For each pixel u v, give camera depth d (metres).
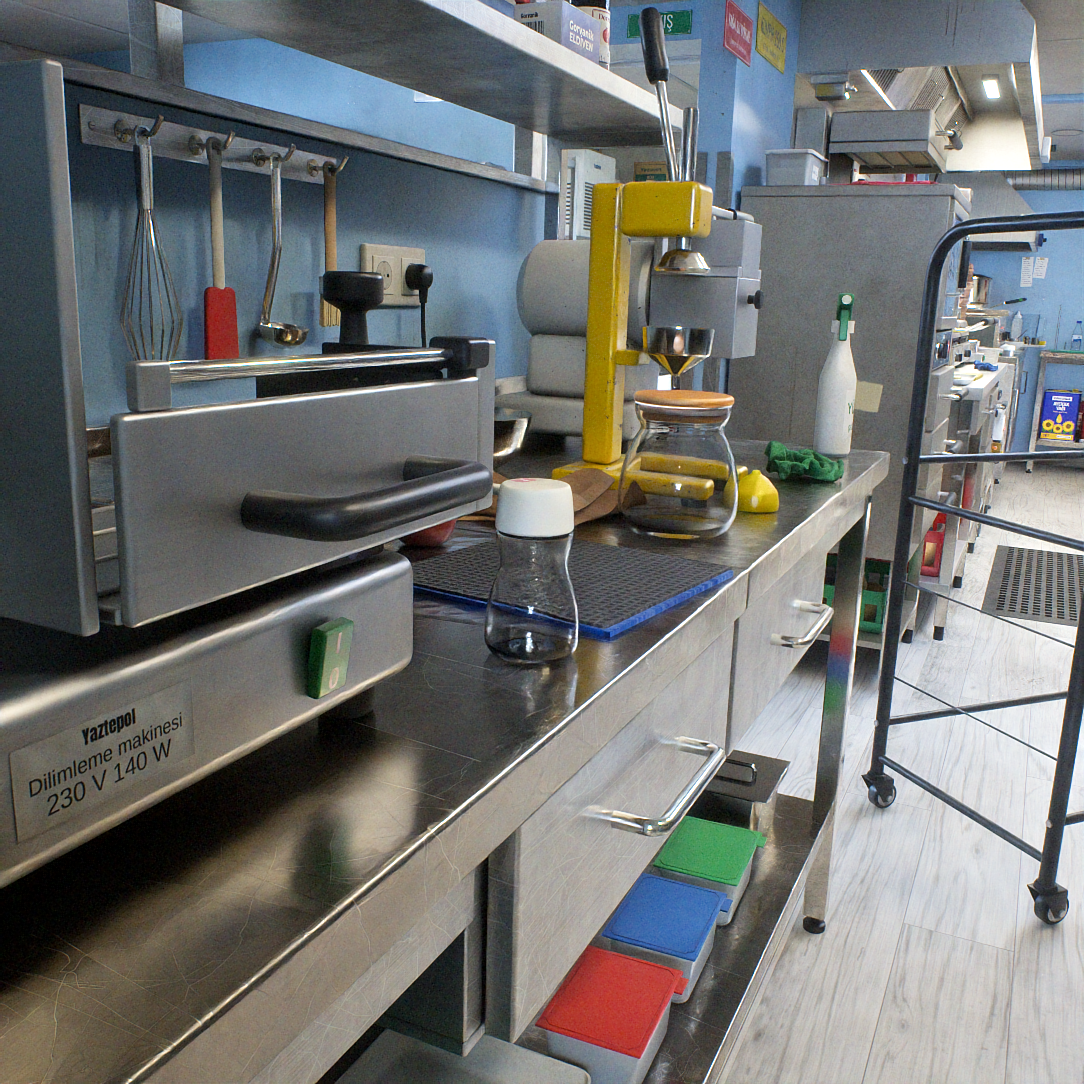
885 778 2.339
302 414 0.456
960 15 3.173
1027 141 4.580
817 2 3.334
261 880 0.418
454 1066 1.194
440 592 0.813
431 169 1.551
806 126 3.458
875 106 3.913
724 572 0.903
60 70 0.341
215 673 0.446
